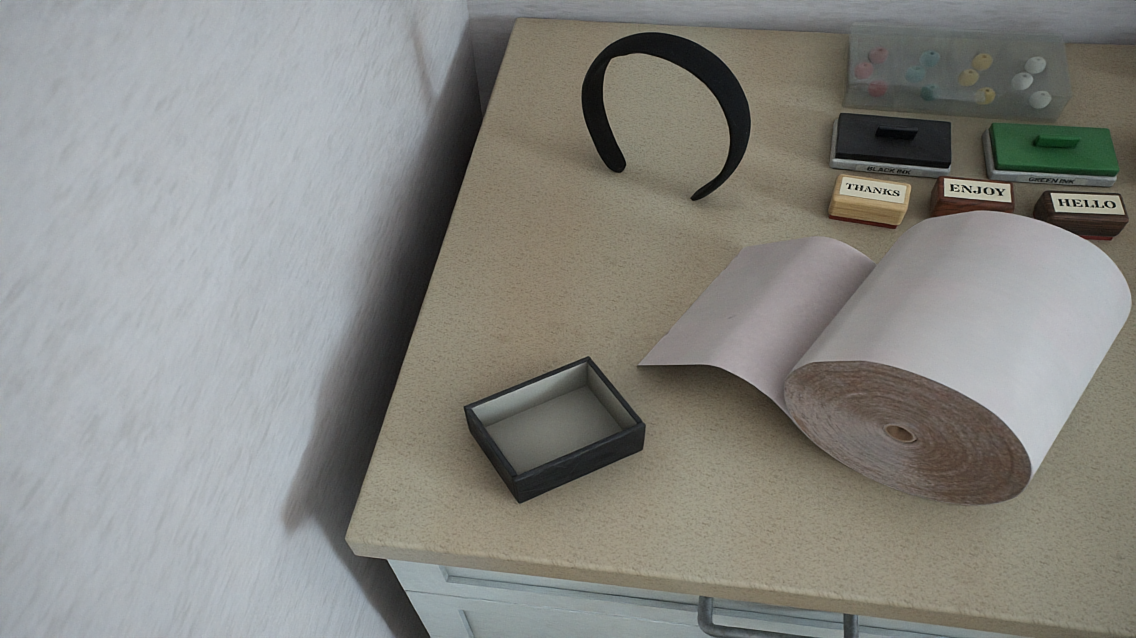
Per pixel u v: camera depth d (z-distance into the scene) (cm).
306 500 70.1
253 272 56.5
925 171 80.1
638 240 77.5
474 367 70.3
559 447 65.4
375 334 81.4
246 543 60.5
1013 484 55.5
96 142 40.2
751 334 64.8
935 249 59.8
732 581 59.7
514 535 62.0
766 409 67.2
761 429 66.2
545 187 81.6
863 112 86.2
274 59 55.8
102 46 39.9
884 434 58.8
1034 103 84.5
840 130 81.9
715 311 69.8
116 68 41.0
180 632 53.3
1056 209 74.2
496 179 82.4
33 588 40.0
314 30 61.0
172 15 44.8
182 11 45.6
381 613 95.1
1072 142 78.9
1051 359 54.2
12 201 35.7
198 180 48.8
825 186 80.6
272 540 64.7
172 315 48.0
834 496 63.0
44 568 40.5
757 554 60.6
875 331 55.8
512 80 90.6
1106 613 57.8
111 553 45.4
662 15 96.3
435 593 79.5
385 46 74.9
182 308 48.8
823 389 58.5
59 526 41.1
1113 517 61.5
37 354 38.2
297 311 63.8
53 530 40.8
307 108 61.3
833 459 64.6
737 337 65.0
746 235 77.5
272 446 62.6
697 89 88.9
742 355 63.8
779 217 78.6
